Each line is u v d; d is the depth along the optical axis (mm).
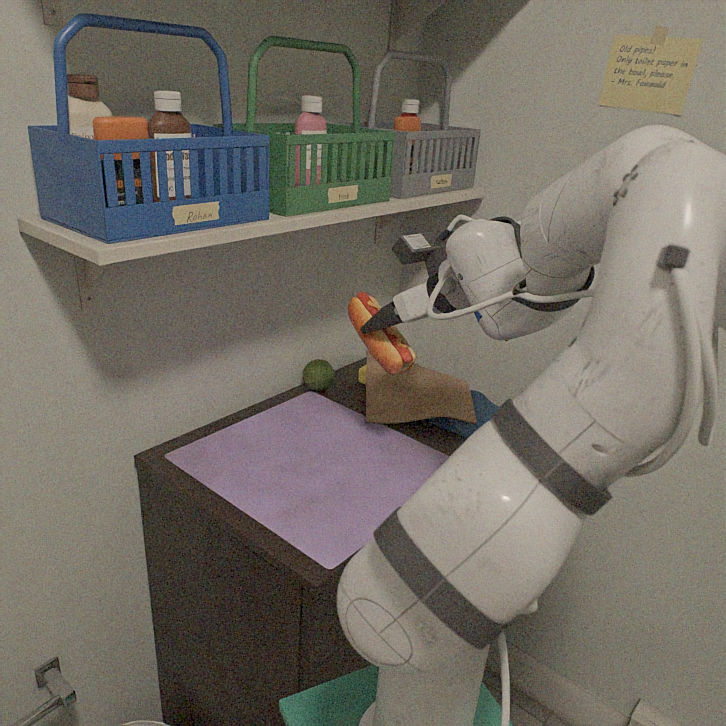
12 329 833
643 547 1276
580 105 1115
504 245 699
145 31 735
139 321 978
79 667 1108
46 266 841
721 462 1130
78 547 1025
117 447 1022
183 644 1127
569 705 1504
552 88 1138
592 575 1374
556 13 1098
